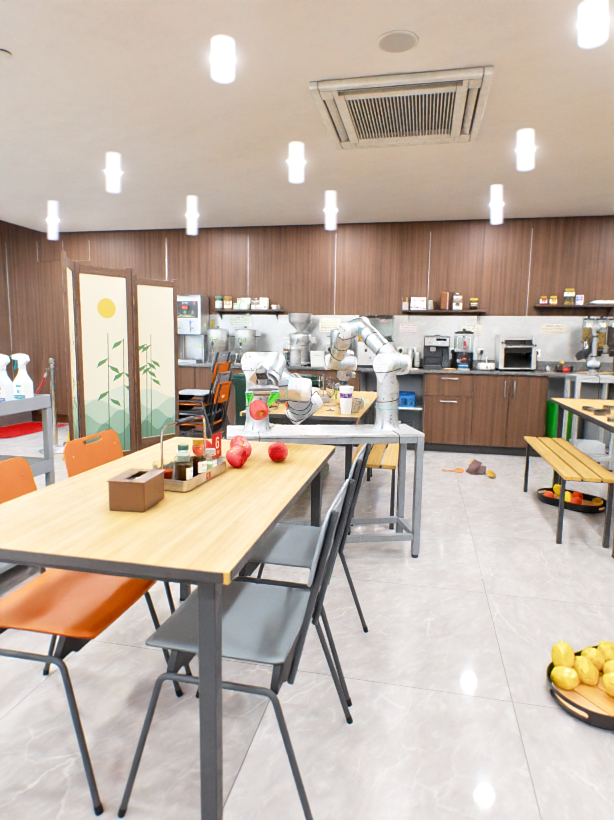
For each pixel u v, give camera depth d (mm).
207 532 1249
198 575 1049
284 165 4234
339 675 1759
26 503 1444
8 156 4117
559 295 5912
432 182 4628
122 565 1082
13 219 6358
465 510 3824
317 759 1536
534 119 3292
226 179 4630
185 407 4837
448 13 2241
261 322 6652
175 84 2906
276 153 3963
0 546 1148
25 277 7277
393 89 2869
